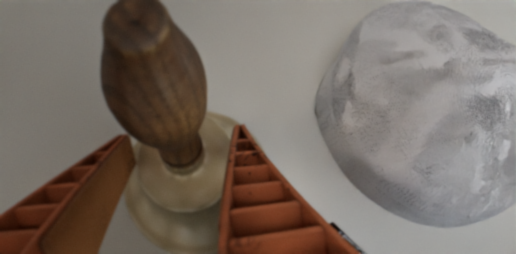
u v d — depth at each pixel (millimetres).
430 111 198
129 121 62
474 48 221
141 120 62
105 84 55
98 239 77
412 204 215
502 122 219
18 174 111
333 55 244
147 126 65
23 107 120
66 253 59
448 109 200
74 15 148
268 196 95
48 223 55
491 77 210
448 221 229
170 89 62
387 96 198
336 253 75
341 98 207
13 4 124
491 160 223
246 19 215
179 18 189
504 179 236
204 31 196
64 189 71
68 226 63
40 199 66
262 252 71
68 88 139
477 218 238
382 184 208
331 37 248
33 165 117
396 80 199
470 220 236
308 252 77
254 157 114
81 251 66
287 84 218
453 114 201
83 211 72
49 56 135
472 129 207
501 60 221
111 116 151
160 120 65
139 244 141
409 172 206
